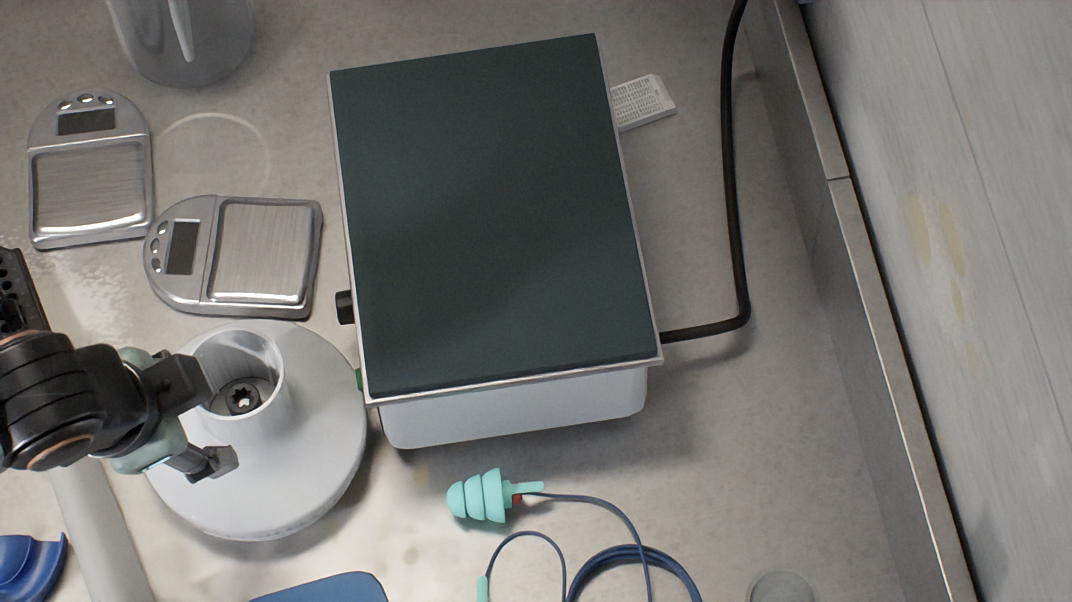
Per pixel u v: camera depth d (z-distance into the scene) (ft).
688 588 3.710
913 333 3.519
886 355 3.554
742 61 4.240
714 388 3.900
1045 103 2.609
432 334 3.604
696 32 4.279
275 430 3.694
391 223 3.712
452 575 3.754
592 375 3.648
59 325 4.034
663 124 4.179
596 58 3.855
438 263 3.669
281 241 4.038
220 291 3.994
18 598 3.771
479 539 3.783
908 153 3.338
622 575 3.737
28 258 4.110
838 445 3.833
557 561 3.756
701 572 3.732
